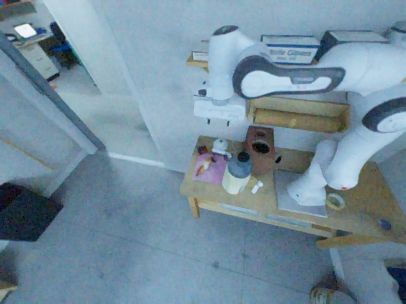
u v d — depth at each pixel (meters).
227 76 0.432
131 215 1.638
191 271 1.328
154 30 0.751
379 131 0.405
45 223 1.560
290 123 0.848
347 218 0.855
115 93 2.967
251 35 0.677
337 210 0.883
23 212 1.359
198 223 1.567
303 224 1.308
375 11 0.540
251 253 1.394
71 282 1.308
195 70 0.863
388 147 0.966
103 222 1.603
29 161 1.569
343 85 0.371
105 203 1.729
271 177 1.028
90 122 2.625
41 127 1.619
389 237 0.792
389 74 0.340
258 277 1.289
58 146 1.812
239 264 1.347
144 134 2.400
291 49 0.561
